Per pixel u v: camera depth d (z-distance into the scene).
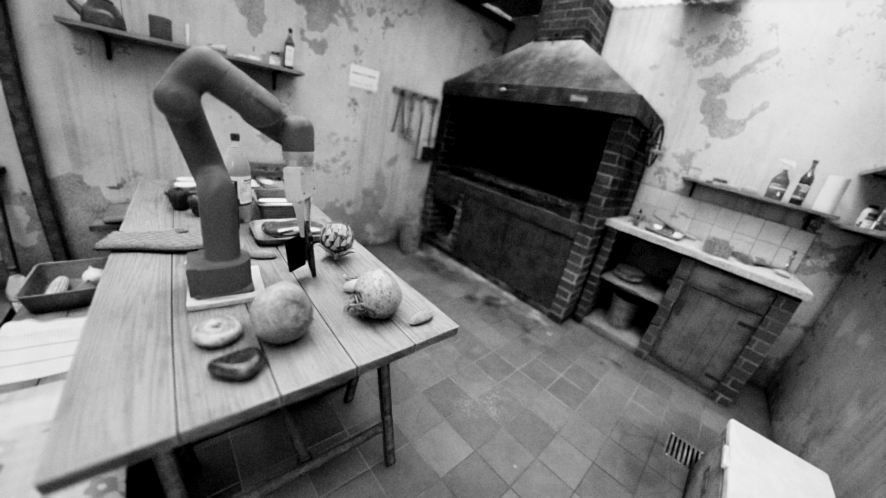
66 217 1.414
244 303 0.676
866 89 1.438
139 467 0.826
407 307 0.825
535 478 1.123
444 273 2.775
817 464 1.056
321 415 1.197
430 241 3.371
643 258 2.475
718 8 1.881
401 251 3.042
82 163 1.391
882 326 1.092
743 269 1.560
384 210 3.009
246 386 0.475
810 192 1.680
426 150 3.017
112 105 1.396
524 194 3.030
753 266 1.686
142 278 0.658
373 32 2.231
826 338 1.486
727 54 1.892
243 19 1.652
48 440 0.311
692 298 1.790
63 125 1.289
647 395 1.706
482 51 3.047
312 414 1.190
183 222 0.992
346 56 2.172
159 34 1.328
